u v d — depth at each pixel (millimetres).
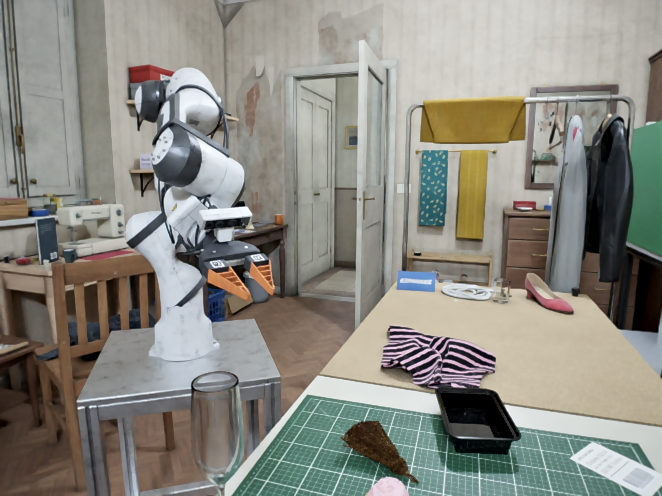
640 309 3088
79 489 1625
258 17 4087
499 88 3500
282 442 724
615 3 3143
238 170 833
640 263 2952
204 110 918
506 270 3238
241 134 4333
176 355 1123
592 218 1844
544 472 646
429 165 3697
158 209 3517
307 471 652
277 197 4307
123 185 3150
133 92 3109
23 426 2045
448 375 973
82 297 1566
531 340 1193
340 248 5817
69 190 3017
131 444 1373
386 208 3949
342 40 3860
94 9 2903
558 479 629
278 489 612
